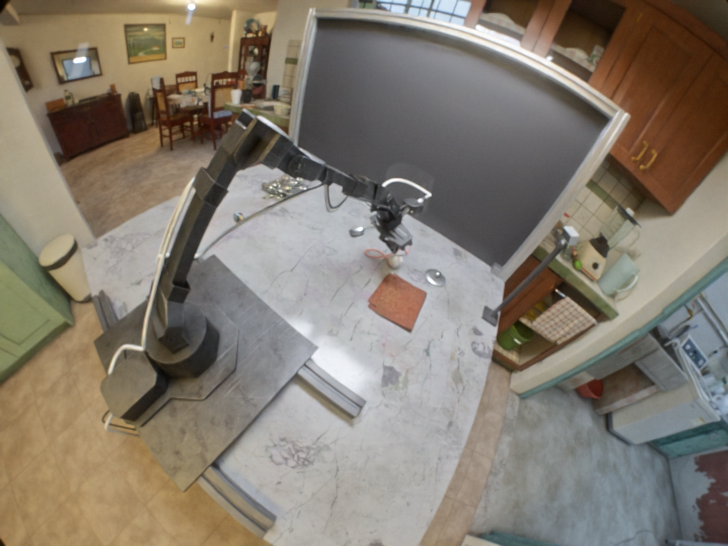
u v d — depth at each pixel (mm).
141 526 359
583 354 896
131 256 476
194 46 2544
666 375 740
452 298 710
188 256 236
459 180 777
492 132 616
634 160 542
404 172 877
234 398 333
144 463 546
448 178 796
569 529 632
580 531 608
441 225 924
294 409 391
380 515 286
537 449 1042
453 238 926
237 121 205
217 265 504
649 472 852
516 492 840
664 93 318
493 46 420
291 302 551
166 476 558
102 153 1979
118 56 1541
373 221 632
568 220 1123
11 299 345
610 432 1165
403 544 249
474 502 799
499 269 842
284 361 408
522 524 695
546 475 914
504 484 876
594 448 1055
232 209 722
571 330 921
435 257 830
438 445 402
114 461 477
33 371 451
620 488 787
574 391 1419
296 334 453
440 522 716
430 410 455
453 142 708
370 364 499
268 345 419
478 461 967
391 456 371
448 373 528
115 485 413
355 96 777
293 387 420
